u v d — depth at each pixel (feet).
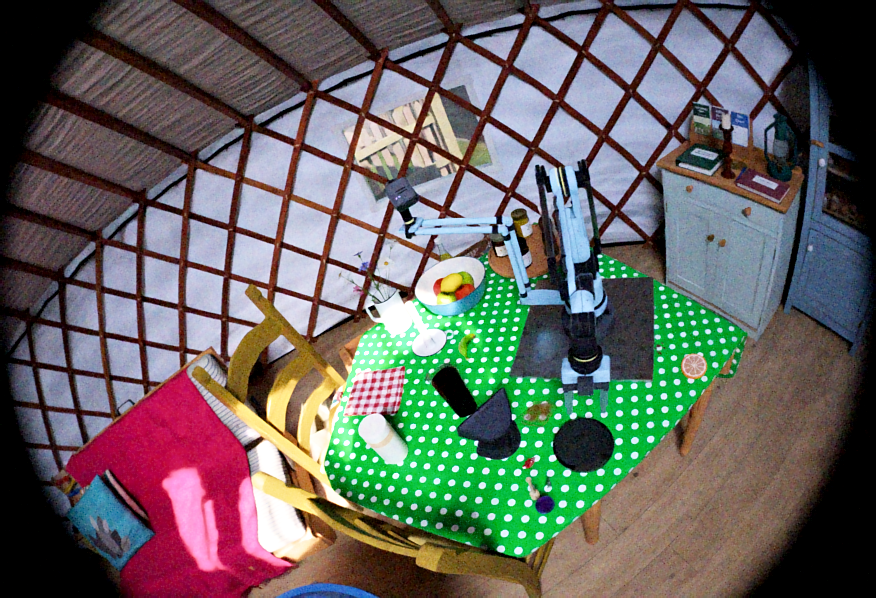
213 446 5.497
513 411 3.302
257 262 8.085
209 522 4.645
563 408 3.133
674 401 2.721
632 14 4.822
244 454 5.578
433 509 2.827
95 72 2.575
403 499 2.981
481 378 3.713
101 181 4.569
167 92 4.048
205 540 4.377
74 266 5.821
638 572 3.413
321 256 8.314
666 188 5.413
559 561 3.981
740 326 5.239
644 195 7.089
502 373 3.668
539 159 7.306
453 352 4.105
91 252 6.041
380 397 3.952
